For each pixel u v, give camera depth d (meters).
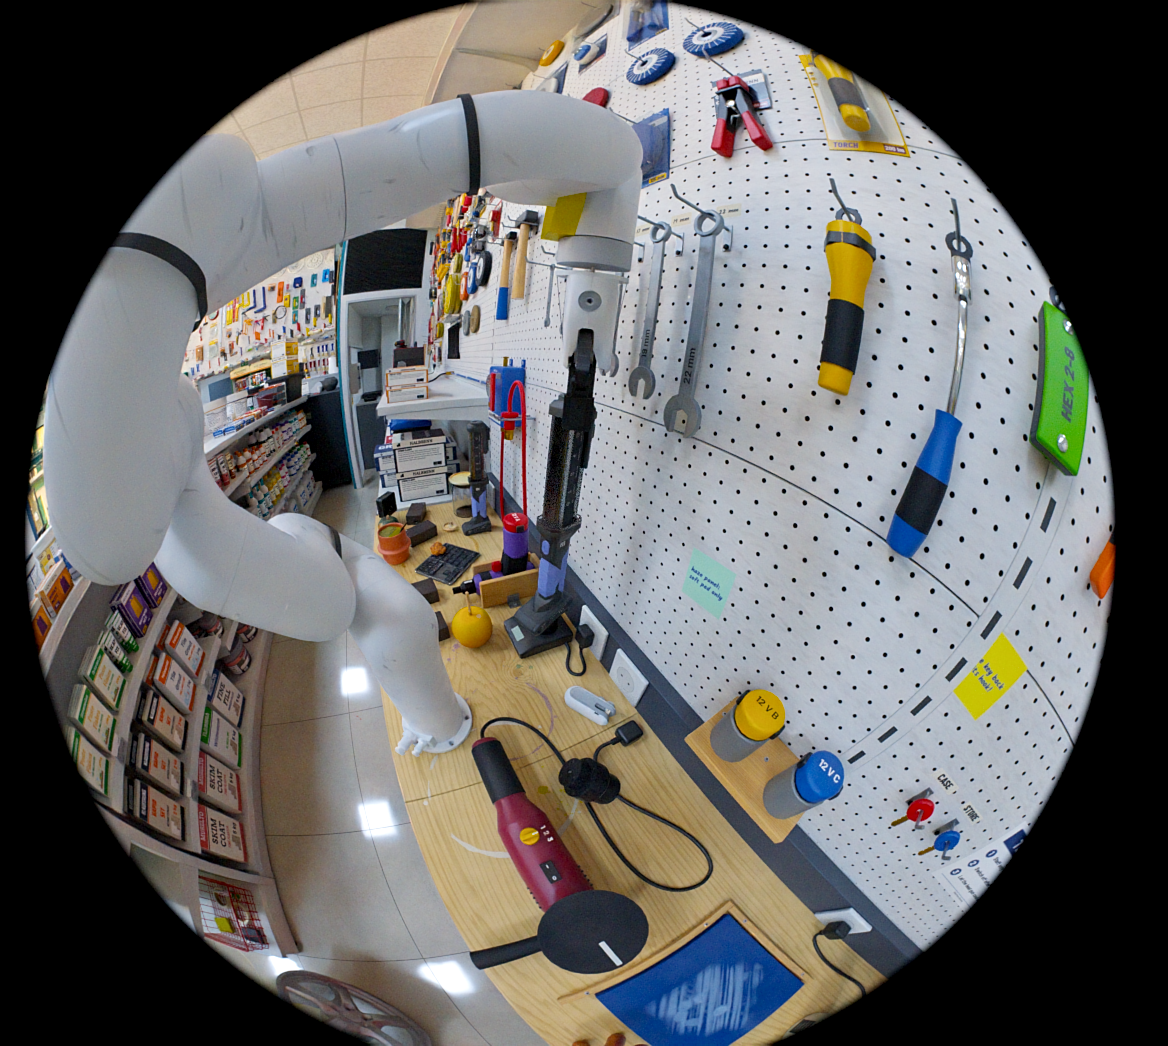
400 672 0.288
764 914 0.156
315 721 1.026
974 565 0.096
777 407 0.242
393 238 1.873
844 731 0.203
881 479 0.168
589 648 0.613
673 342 0.329
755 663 0.314
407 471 1.046
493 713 0.484
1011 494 0.058
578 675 0.568
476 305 0.986
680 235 0.252
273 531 0.169
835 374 0.157
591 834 0.318
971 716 0.074
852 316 0.126
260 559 0.147
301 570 0.181
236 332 2.616
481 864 0.260
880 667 0.176
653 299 0.292
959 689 0.095
